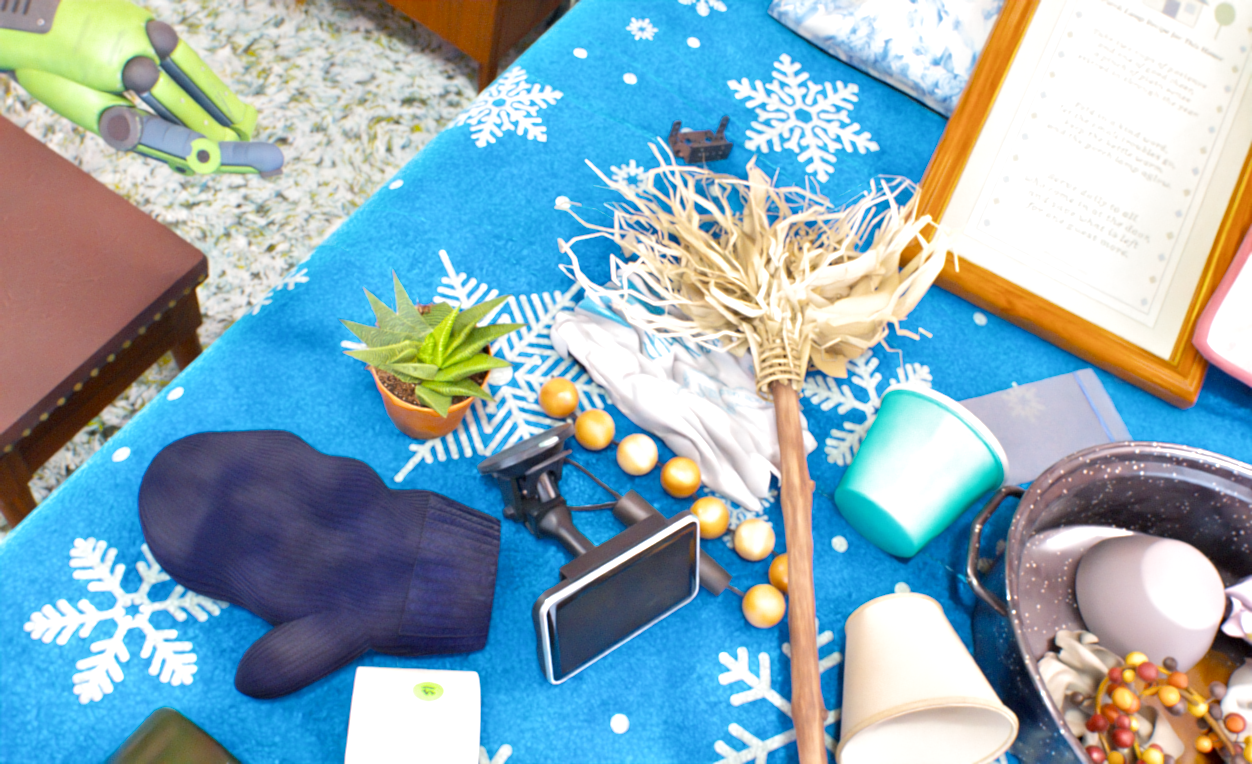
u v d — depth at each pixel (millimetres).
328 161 1724
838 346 913
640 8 1119
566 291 933
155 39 529
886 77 1149
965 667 747
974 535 828
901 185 1089
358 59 1834
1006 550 788
